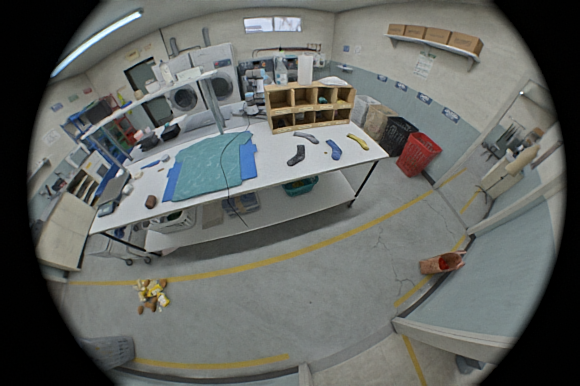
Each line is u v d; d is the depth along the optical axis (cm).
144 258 109.1
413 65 149.8
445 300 67.1
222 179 79.7
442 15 67.1
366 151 99.8
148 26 109.6
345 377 60.4
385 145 240.0
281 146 101.8
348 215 163.8
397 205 170.4
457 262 94.1
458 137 128.5
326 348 80.1
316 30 265.4
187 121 142.7
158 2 63.8
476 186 188.0
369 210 167.3
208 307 98.6
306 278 122.1
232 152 95.8
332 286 116.5
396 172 209.2
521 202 57.3
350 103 108.1
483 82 70.3
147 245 108.0
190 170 85.5
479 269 64.2
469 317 35.3
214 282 114.9
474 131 103.7
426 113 166.5
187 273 116.6
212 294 107.2
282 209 142.6
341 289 114.1
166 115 323.0
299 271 126.4
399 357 64.0
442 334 39.0
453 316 46.1
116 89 178.0
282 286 117.3
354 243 142.5
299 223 158.5
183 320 85.5
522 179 97.6
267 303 106.8
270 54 295.4
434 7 67.9
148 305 82.0
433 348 59.9
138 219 62.1
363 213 164.9
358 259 131.5
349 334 86.7
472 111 97.8
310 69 86.4
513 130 192.0
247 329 90.1
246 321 94.8
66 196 78.1
